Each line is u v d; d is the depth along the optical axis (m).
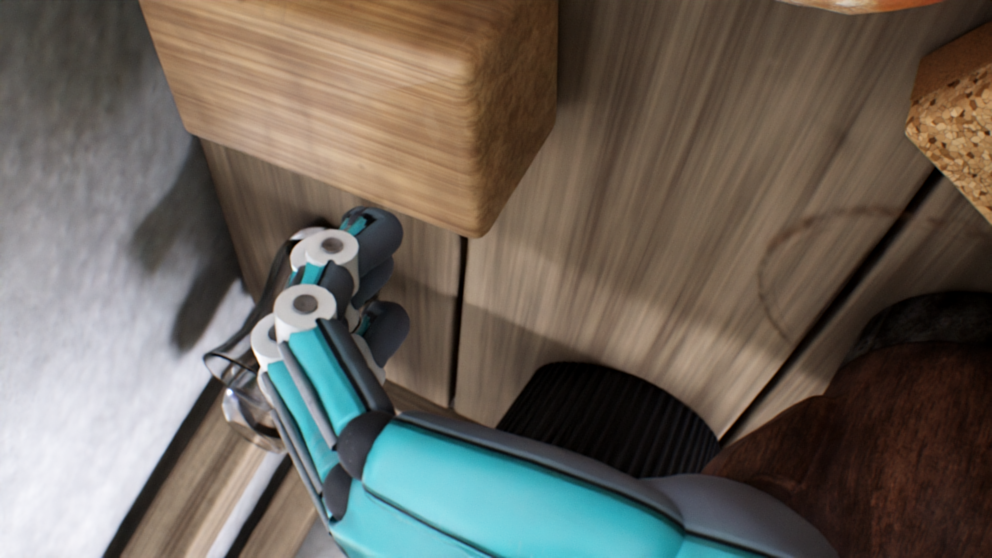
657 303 0.402
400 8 0.249
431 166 0.275
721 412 0.457
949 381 0.274
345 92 0.266
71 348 0.459
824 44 0.251
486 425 0.619
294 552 0.868
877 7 0.178
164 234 0.506
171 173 0.485
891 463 0.265
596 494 0.117
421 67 0.243
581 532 0.115
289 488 0.881
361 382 0.133
